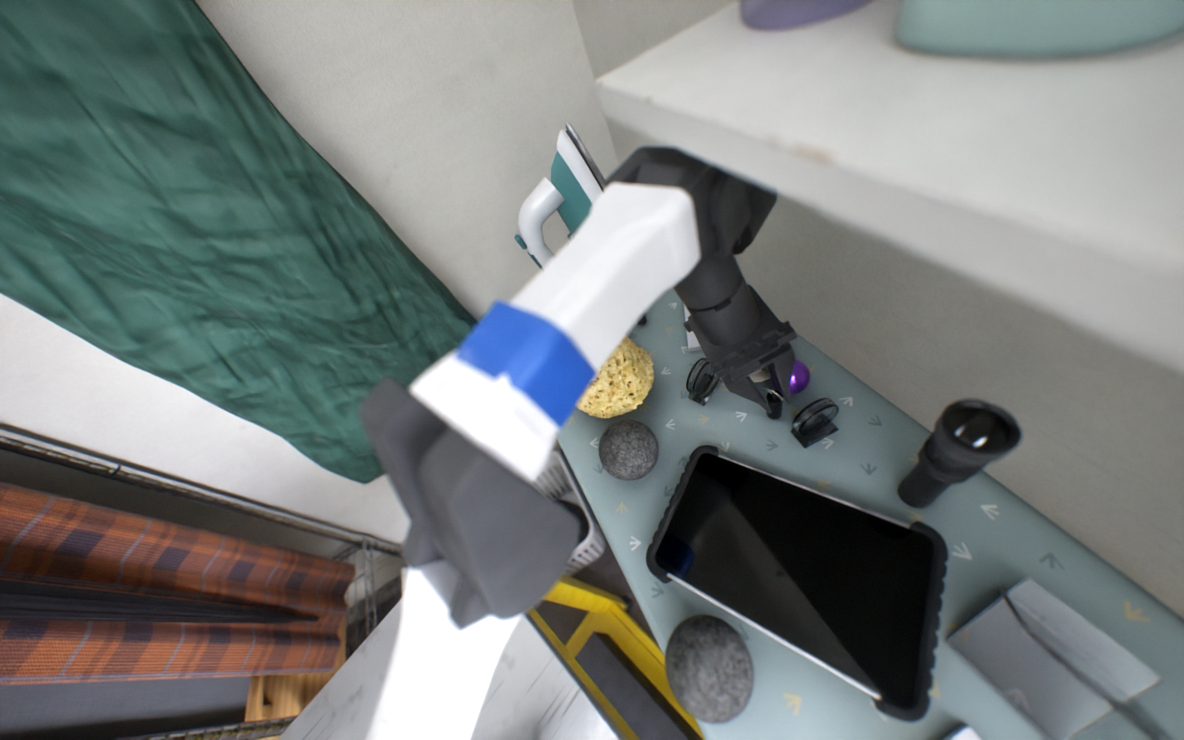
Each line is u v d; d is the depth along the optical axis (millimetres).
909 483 340
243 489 860
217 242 505
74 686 518
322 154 572
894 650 282
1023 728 265
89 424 648
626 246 211
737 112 168
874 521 333
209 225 490
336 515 1040
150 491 767
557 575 227
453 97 601
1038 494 358
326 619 819
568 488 1421
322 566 841
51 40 368
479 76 600
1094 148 99
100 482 713
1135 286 83
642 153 261
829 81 160
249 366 633
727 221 255
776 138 147
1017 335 296
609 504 446
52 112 393
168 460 745
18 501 498
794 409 446
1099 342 253
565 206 547
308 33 493
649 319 600
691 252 244
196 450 758
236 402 640
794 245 461
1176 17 107
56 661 484
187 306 558
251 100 454
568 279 204
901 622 290
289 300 589
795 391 436
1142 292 82
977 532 333
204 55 416
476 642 209
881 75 151
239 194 488
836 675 308
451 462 151
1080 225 88
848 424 418
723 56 211
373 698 430
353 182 610
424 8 527
